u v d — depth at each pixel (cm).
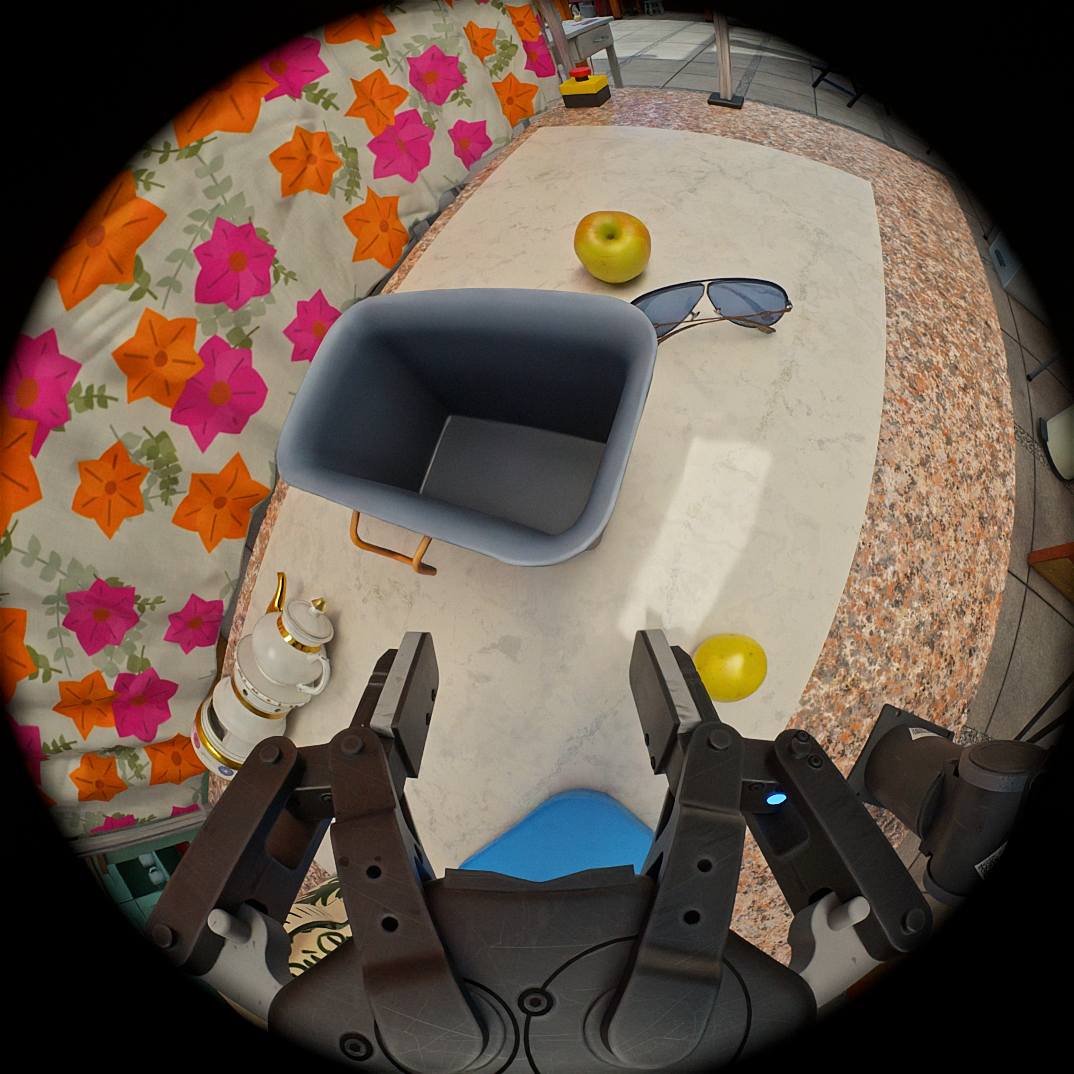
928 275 21.5
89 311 13.2
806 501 24.3
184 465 28.8
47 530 15.8
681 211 31.0
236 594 141.9
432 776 29.1
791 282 26.6
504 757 27.7
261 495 39.5
